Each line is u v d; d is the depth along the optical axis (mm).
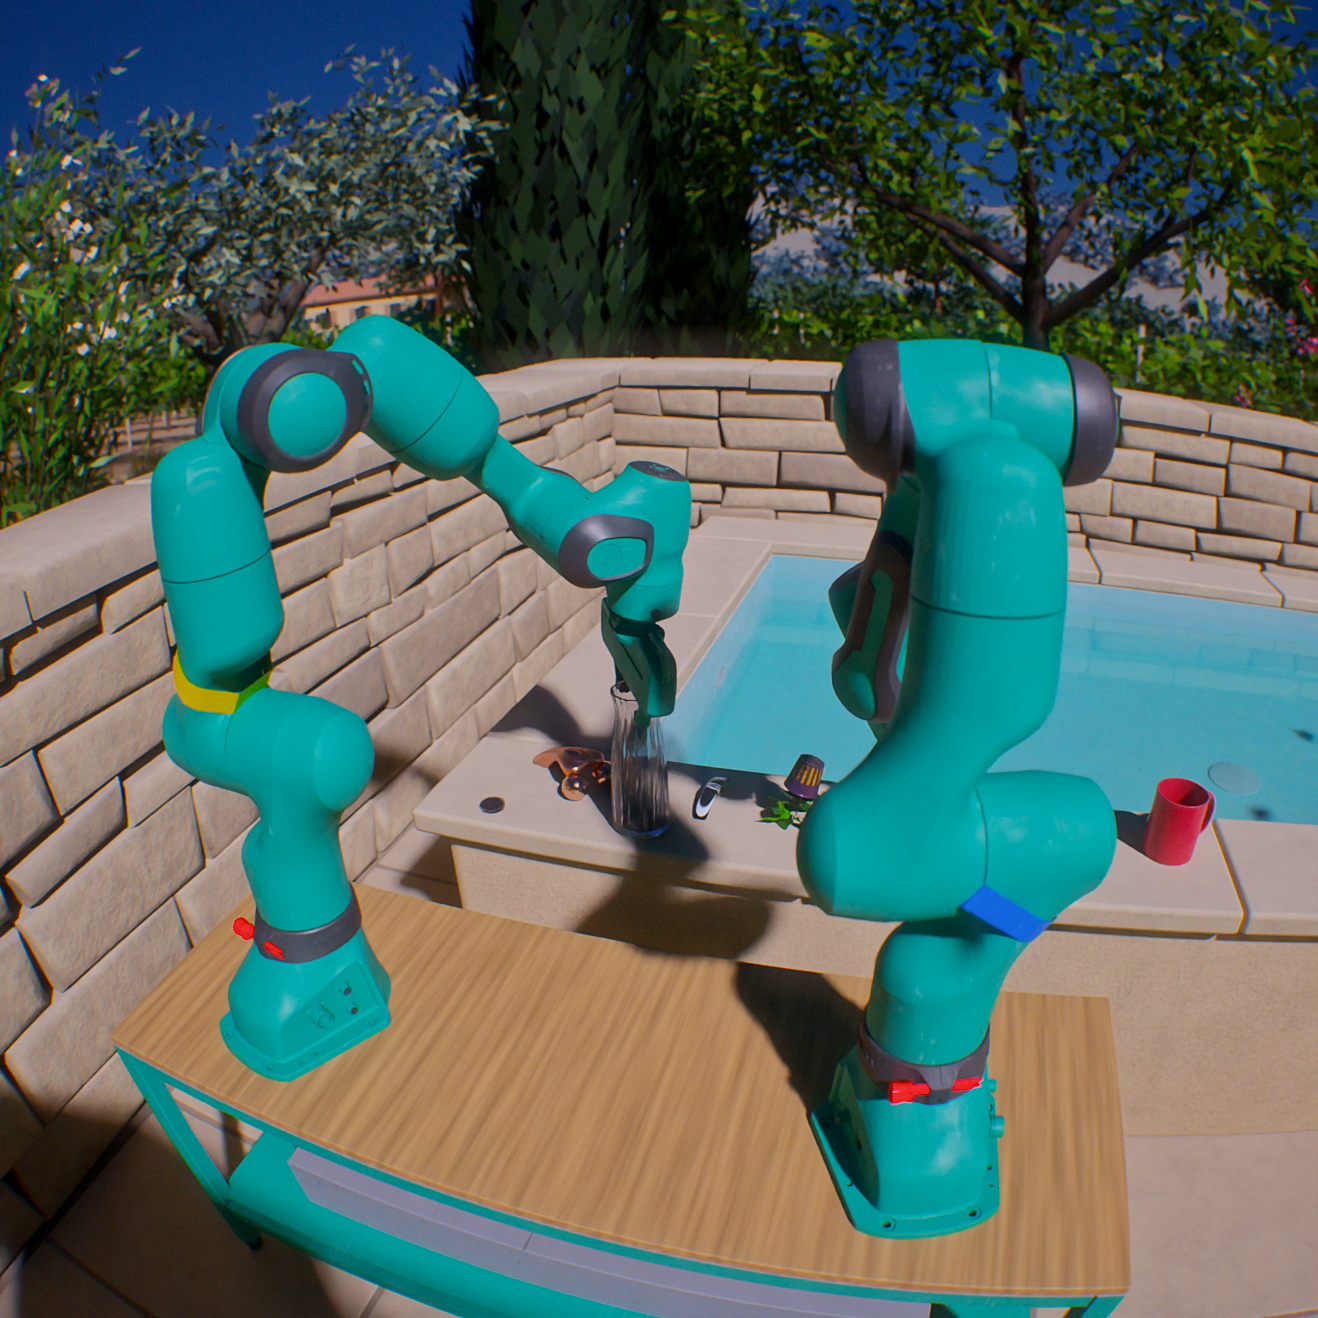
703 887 1213
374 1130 761
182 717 754
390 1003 935
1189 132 4255
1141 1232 1034
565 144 5070
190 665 714
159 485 644
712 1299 815
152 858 1283
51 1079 1005
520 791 1316
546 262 5518
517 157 5172
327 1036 862
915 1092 678
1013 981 1147
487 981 980
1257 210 4028
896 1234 653
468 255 5564
